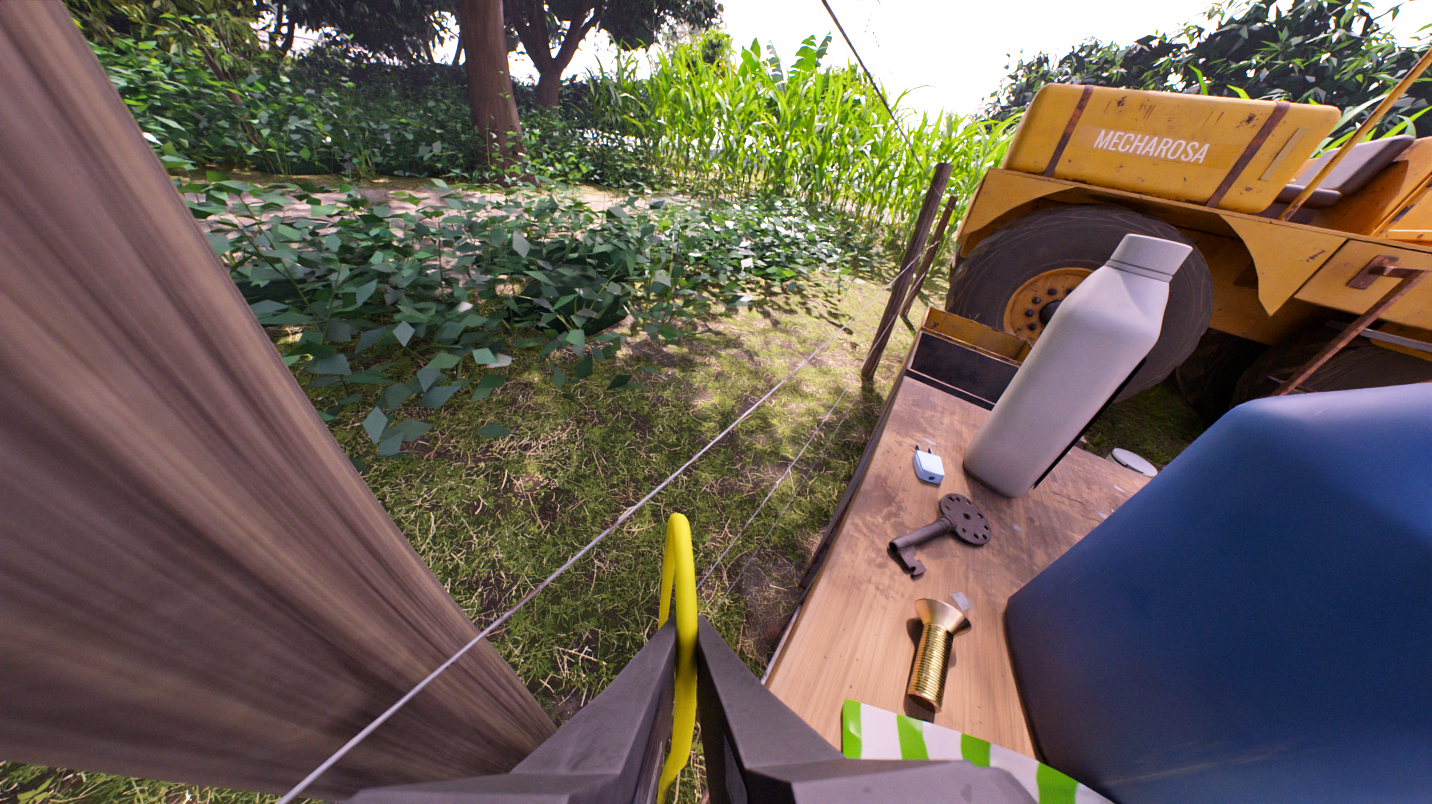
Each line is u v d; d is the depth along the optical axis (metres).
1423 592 0.063
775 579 1.006
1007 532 0.253
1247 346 2.070
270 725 0.079
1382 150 1.444
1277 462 0.094
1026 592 0.182
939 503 0.261
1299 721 0.074
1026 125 1.642
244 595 0.069
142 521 0.053
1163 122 1.347
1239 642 0.089
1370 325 1.457
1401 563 0.067
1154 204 1.500
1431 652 0.060
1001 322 2.068
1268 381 1.360
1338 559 0.076
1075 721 0.126
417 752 0.132
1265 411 0.103
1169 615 0.109
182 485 0.057
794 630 0.180
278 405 0.076
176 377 0.056
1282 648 0.080
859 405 1.937
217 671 0.067
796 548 1.109
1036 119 1.601
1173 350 1.588
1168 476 0.129
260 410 0.072
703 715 0.072
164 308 0.054
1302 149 1.148
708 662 0.072
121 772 0.065
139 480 0.052
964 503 0.263
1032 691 0.150
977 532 0.243
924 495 0.279
